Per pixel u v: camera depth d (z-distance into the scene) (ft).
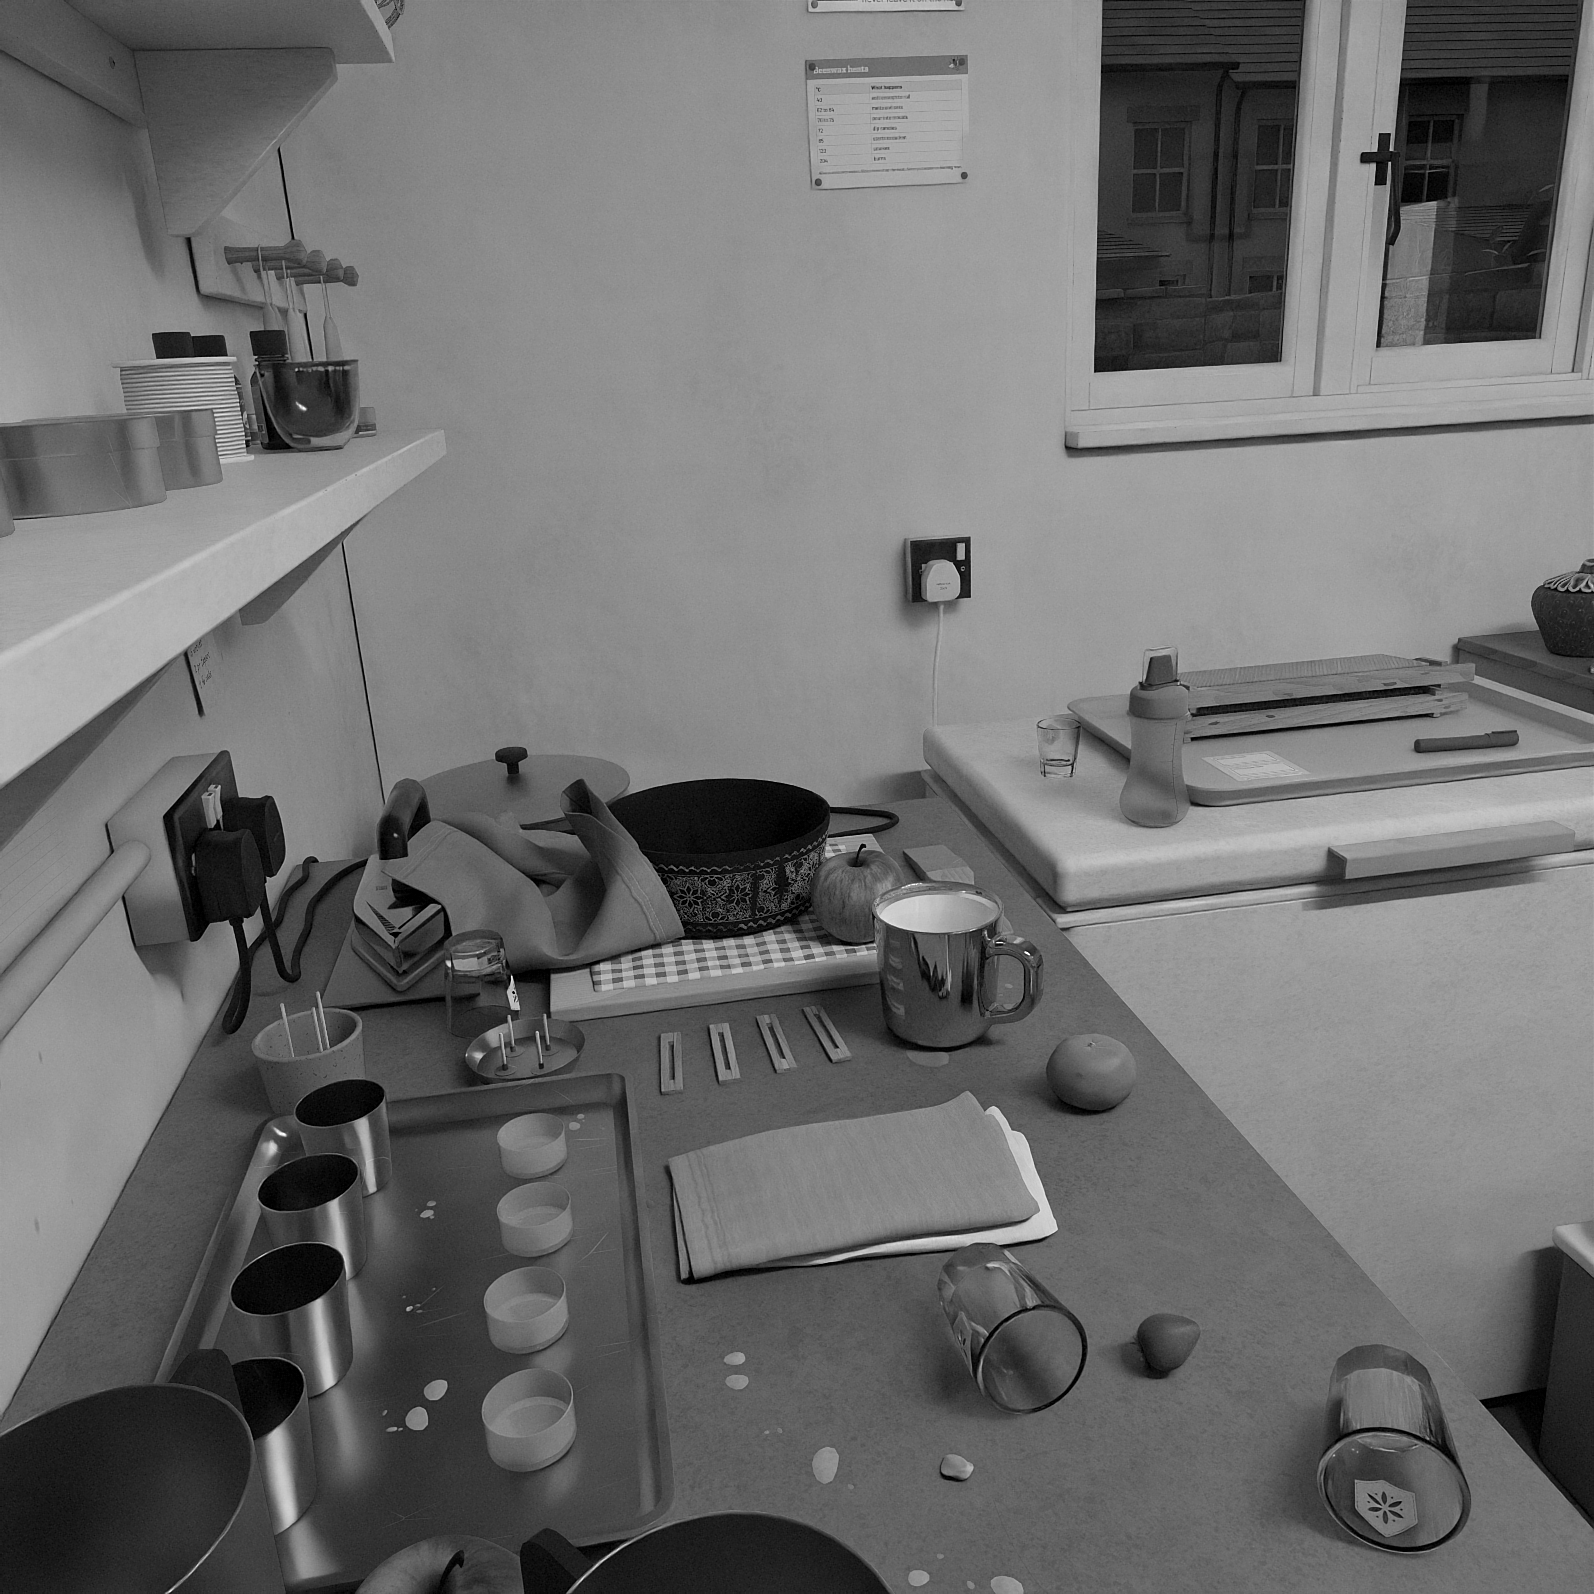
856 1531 1.679
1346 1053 4.693
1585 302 6.605
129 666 0.966
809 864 3.354
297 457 2.589
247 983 2.878
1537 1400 5.533
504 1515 1.714
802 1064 2.792
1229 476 6.140
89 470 1.607
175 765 2.979
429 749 5.885
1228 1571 1.598
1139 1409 1.847
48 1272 2.169
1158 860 4.300
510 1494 1.746
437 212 5.219
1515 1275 5.181
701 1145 2.522
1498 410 6.176
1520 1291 5.213
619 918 3.164
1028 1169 2.336
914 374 5.739
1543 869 4.602
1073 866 4.256
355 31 3.006
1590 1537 1.618
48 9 2.555
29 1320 2.086
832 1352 1.982
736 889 3.240
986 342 5.750
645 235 5.377
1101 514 6.087
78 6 2.699
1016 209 5.598
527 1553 1.248
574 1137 2.547
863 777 6.292
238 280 3.920
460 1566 1.400
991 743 5.532
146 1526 1.435
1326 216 6.260
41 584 1.035
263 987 3.279
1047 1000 3.008
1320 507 6.270
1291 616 6.421
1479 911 4.599
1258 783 4.575
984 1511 1.698
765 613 5.957
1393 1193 4.937
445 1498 1.745
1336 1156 4.833
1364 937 4.549
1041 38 5.406
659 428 5.624
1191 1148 2.433
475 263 5.300
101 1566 1.425
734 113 5.293
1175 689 4.352
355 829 5.203
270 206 4.829
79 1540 1.404
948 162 5.483
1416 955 4.611
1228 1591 1.573
